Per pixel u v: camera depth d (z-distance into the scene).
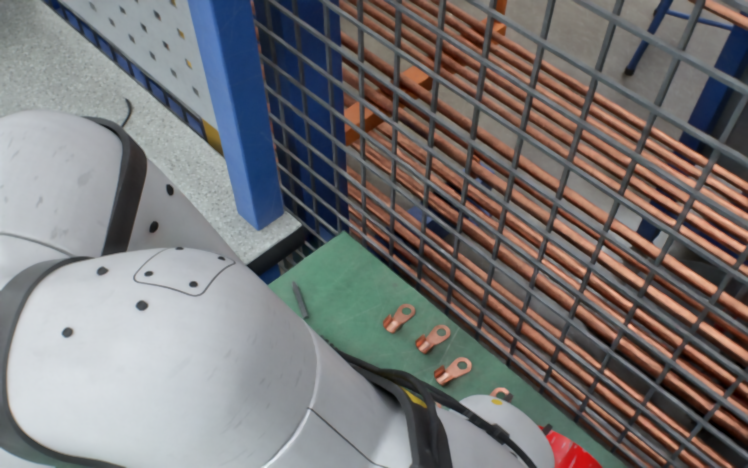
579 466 0.658
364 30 0.766
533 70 0.632
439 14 0.676
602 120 1.340
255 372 0.259
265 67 1.167
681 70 2.251
